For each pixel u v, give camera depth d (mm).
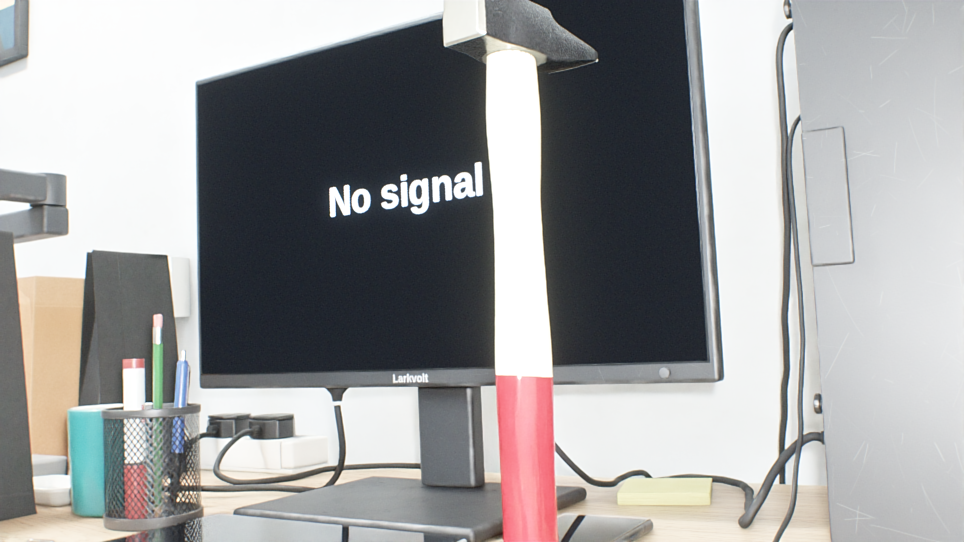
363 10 1163
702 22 923
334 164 830
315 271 835
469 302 745
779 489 782
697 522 663
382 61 806
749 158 891
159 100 1370
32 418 1120
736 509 704
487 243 738
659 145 664
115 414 726
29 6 1573
